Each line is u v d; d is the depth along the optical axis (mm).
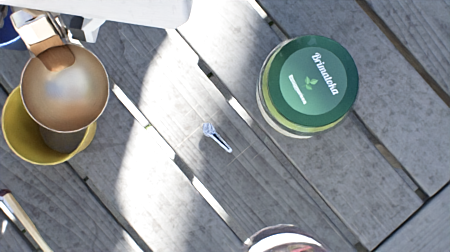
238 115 800
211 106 800
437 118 798
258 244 687
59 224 796
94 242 795
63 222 796
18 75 803
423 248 792
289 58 673
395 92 799
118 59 803
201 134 799
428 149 797
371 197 795
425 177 795
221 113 800
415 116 798
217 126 799
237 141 798
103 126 800
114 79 802
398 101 799
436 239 793
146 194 797
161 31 804
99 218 796
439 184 795
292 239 644
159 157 798
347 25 803
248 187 796
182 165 1537
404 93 799
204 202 796
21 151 713
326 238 793
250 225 795
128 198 797
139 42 803
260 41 802
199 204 796
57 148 796
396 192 795
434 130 797
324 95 671
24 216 750
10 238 796
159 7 480
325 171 796
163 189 797
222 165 797
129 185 797
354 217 794
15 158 799
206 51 802
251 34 803
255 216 795
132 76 802
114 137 799
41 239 751
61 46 554
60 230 796
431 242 793
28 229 750
